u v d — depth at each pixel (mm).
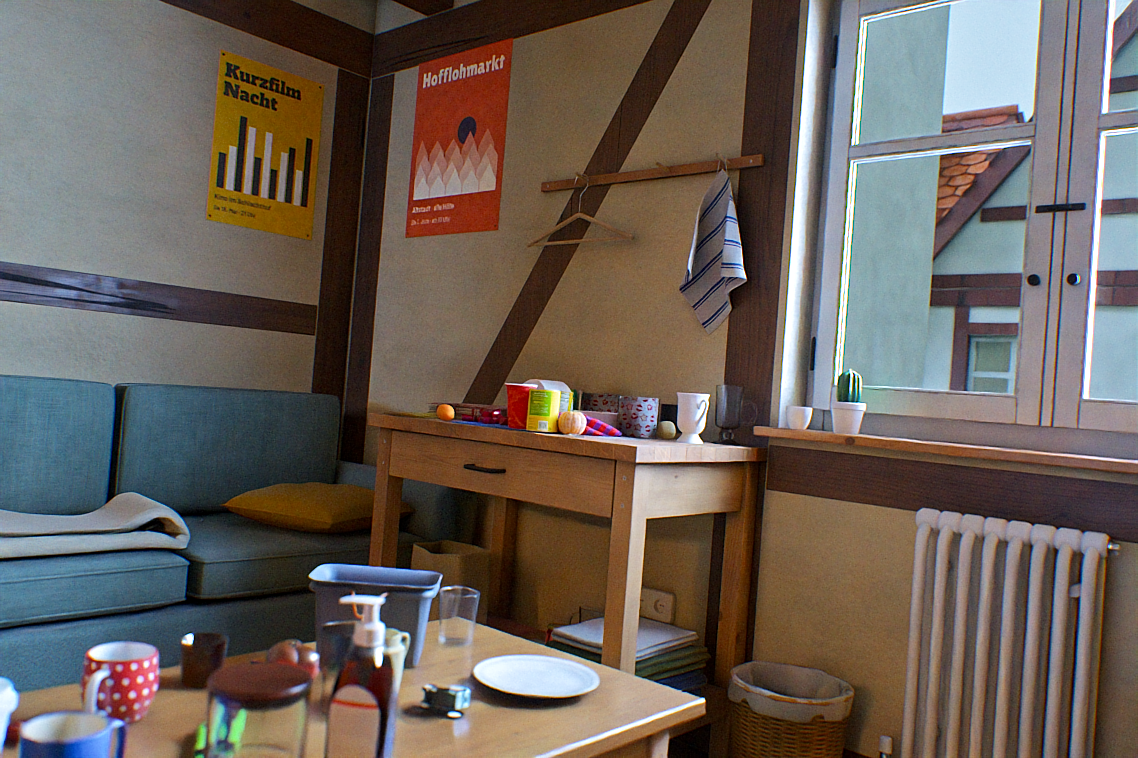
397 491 2598
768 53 2463
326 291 3556
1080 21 2049
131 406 2721
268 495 2756
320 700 1338
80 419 2604
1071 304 2022
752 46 2497
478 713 1335
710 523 2487
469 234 3214
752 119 2482
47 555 2175
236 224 3269
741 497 2360
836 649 2228
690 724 2230
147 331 3055
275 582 2496
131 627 2203
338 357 3610
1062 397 2022
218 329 3238
